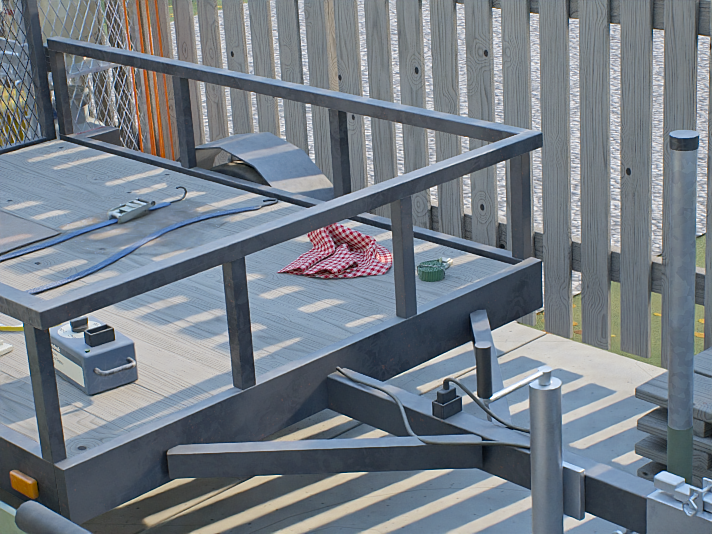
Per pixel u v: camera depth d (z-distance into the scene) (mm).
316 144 4778
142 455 2806
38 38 4653
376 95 4524
